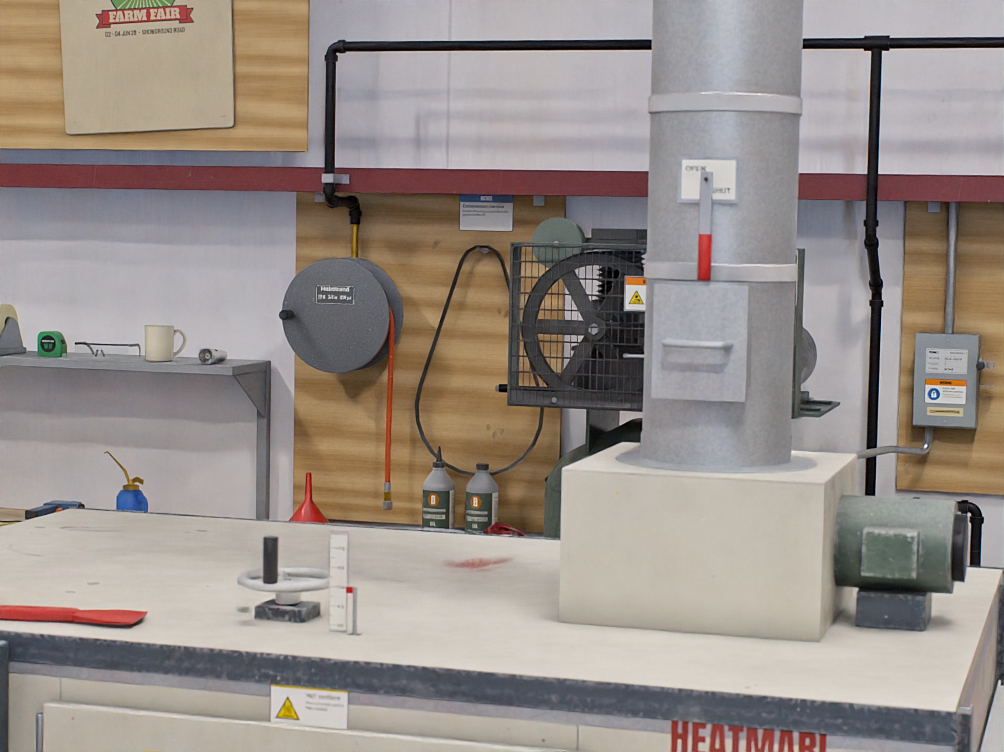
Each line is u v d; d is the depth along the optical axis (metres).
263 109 5.400
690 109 2.644
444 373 5.501
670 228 2.678
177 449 5.775
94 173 5.570
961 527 2.650
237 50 5.410
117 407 5.820
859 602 2.674
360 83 5.543
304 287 5.415
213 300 5.712
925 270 5.116
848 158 5.180
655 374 2.644
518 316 4.809
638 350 4.652
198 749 2.456
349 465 5.598
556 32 5.376
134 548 3.191
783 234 2.677
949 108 5.100
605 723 2.326
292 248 5.633
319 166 5.594
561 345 5.402
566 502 2.655
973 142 5.089
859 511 2.676
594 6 5.342
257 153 5.644
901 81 5.129
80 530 3.360
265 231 5.653
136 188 5.537
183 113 5.456
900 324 5.171
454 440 5.506
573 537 2.655
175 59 5.452
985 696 2.819
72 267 5.831
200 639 2.521
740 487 2.588
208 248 5.705
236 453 5.723
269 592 2.842
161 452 5.790
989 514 5.139
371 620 2.659
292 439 5.672
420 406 5.527
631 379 4.863
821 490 2.558
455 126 5.474
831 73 5.178
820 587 2.567
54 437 5.885
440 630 2.603
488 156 5.453
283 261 5.643
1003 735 2.745
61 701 2.526
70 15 5.532
